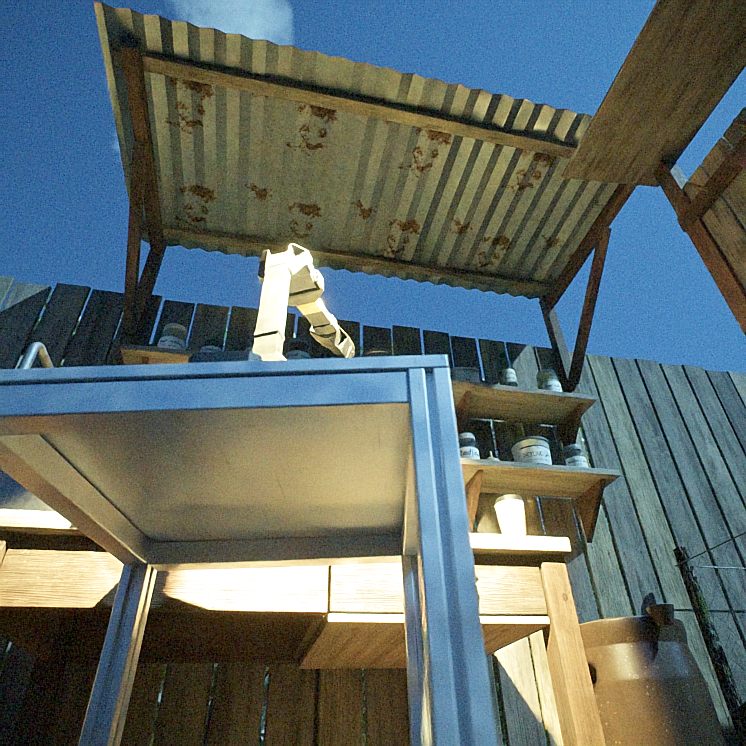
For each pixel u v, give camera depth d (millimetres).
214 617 1387
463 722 355
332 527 848
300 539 871
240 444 627
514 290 2471
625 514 1937
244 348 1987
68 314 1902
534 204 2098
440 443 472
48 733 1232
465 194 2055
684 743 1062
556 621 1029
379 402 499
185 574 940
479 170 1966
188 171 1930
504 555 1103
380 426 605
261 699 1362
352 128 1830
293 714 1359
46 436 599
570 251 2296
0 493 1498
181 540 873
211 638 1357
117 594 821
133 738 1261
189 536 860
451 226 2178
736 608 1818
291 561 858
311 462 669
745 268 1403
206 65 1626
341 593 978
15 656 1300
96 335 1878
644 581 1797
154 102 1720
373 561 871
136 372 520
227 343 1983
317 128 1812
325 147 1881
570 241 2257
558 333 2343
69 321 1886
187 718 1304
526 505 1867
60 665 1236
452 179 1998
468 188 2033
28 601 864
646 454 2129
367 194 2035
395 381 513
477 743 342
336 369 520
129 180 1958
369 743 1358
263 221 2115
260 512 790
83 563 913
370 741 1361
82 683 1299
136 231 1769
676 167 1737
